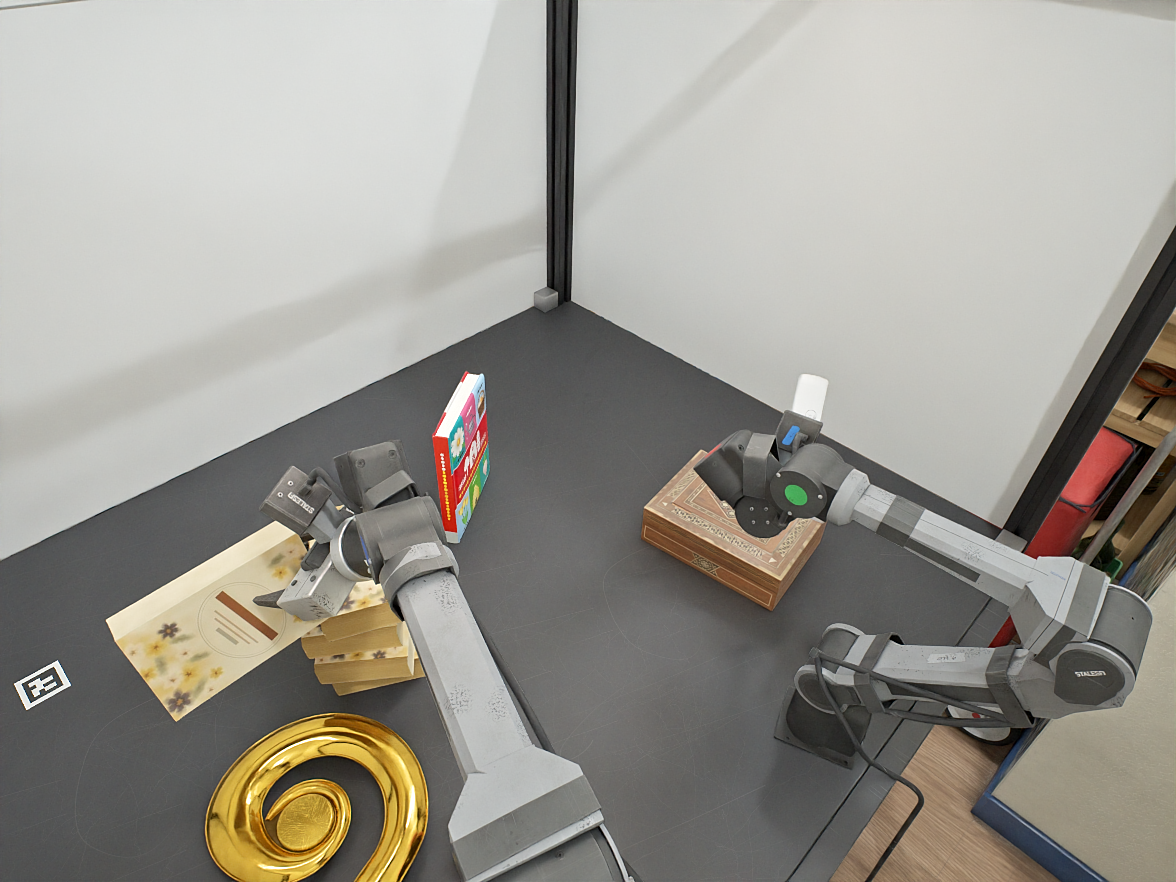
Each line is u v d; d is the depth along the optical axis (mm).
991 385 1136
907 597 1122
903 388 1239
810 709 901
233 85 1039
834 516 736
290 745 883
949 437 1222
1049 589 651
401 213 1330
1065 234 980
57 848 831
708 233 1369
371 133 1218
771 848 853
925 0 970
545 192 1557
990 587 676
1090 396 1009
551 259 1644
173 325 1135
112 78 938
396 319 1434
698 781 906
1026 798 1537
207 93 1021
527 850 421
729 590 1120
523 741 464
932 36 983
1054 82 916
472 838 423
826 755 931
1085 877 1505
